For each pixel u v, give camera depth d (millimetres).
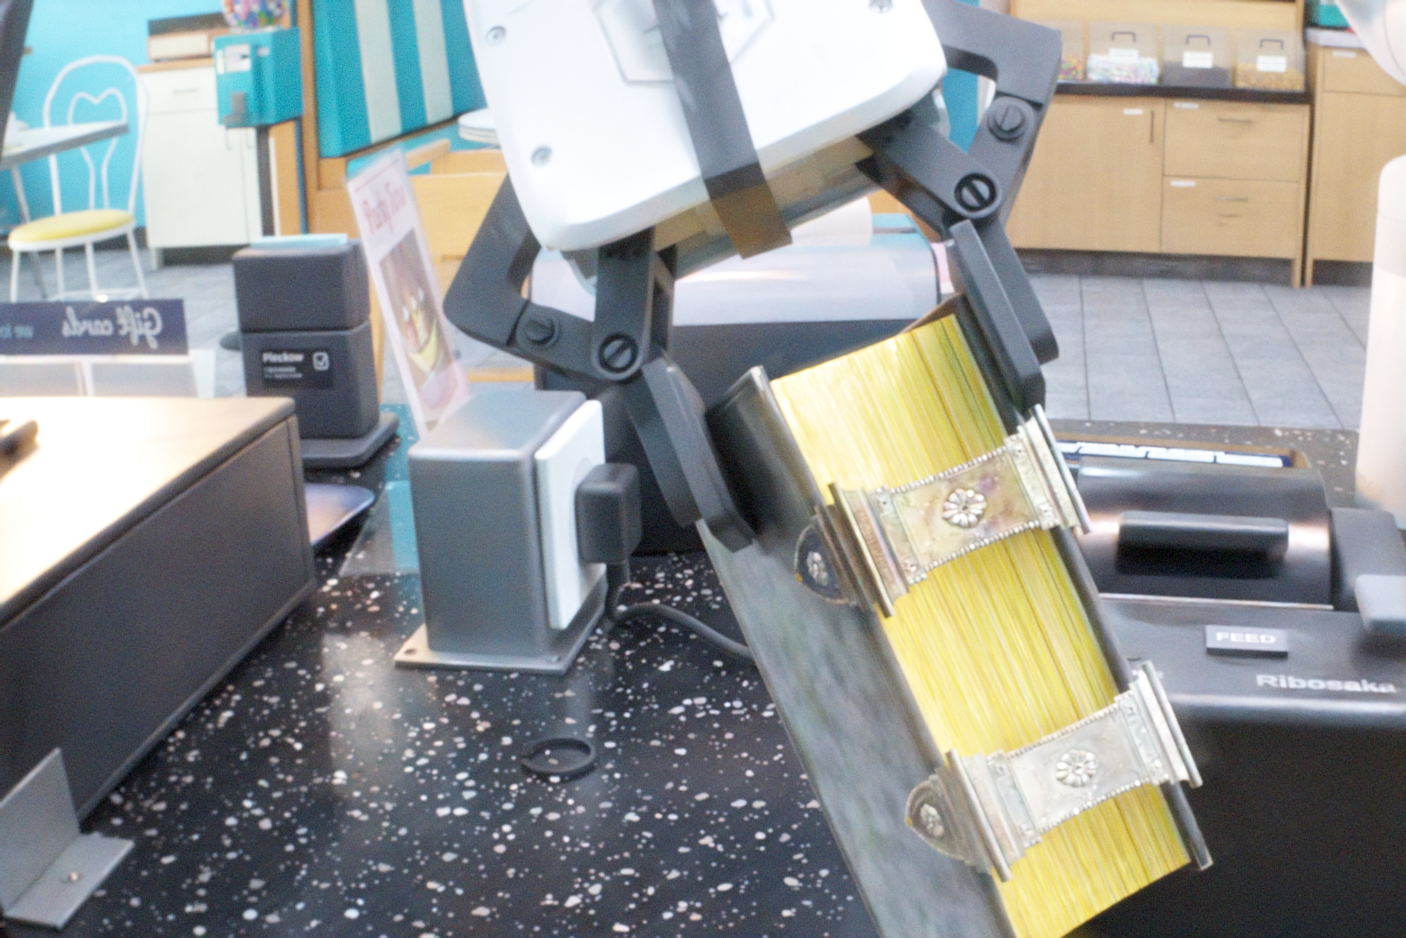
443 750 640
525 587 705
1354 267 5377
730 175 342
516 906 537
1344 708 442
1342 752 443
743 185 344
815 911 541
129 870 540
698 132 343
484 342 371
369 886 543
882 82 344
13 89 529
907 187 378
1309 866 457
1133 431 1064
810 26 347
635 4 351
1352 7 841
